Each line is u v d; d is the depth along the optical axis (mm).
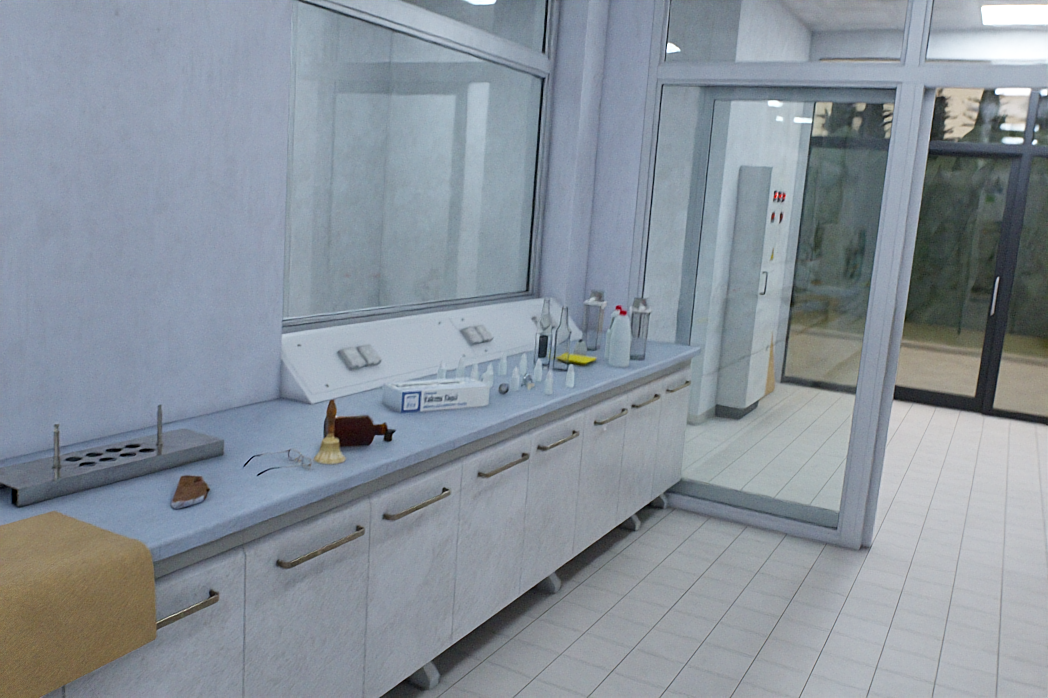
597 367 3938
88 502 1926
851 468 4429
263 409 2810
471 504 2888
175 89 2442
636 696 2987
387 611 2551
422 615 2721
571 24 4588
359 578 2410
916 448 6576
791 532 4607
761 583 3976
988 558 4469
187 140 2502
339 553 2318
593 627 3452
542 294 4845
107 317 2360
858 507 4434
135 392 2472
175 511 1915
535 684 3016
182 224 2530
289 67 2801
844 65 4247
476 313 4094
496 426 2886
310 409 2853
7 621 1469
